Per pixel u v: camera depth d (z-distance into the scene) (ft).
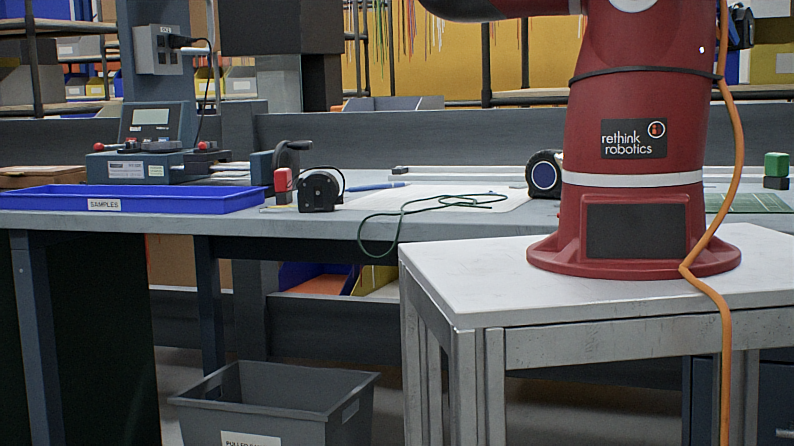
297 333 8.653
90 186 5.887
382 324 8.308
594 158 2.837
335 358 8.507
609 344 2.525
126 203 5.265
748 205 4.626
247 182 5.958
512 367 2.494
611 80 2.797
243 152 8.407
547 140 7.496
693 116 2.811
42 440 5.925
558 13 3.180
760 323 2.582
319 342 8.554
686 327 2.550
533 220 4.454
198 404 6.685
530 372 7.839
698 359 4.294
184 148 6.282
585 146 2.859
